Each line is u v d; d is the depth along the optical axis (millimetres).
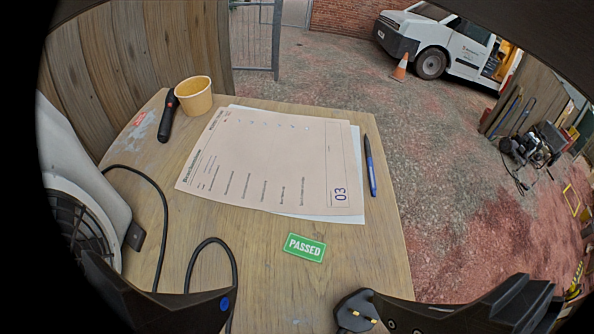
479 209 1129
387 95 2394
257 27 4259
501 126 2099
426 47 2975
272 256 153
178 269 87
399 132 1799
